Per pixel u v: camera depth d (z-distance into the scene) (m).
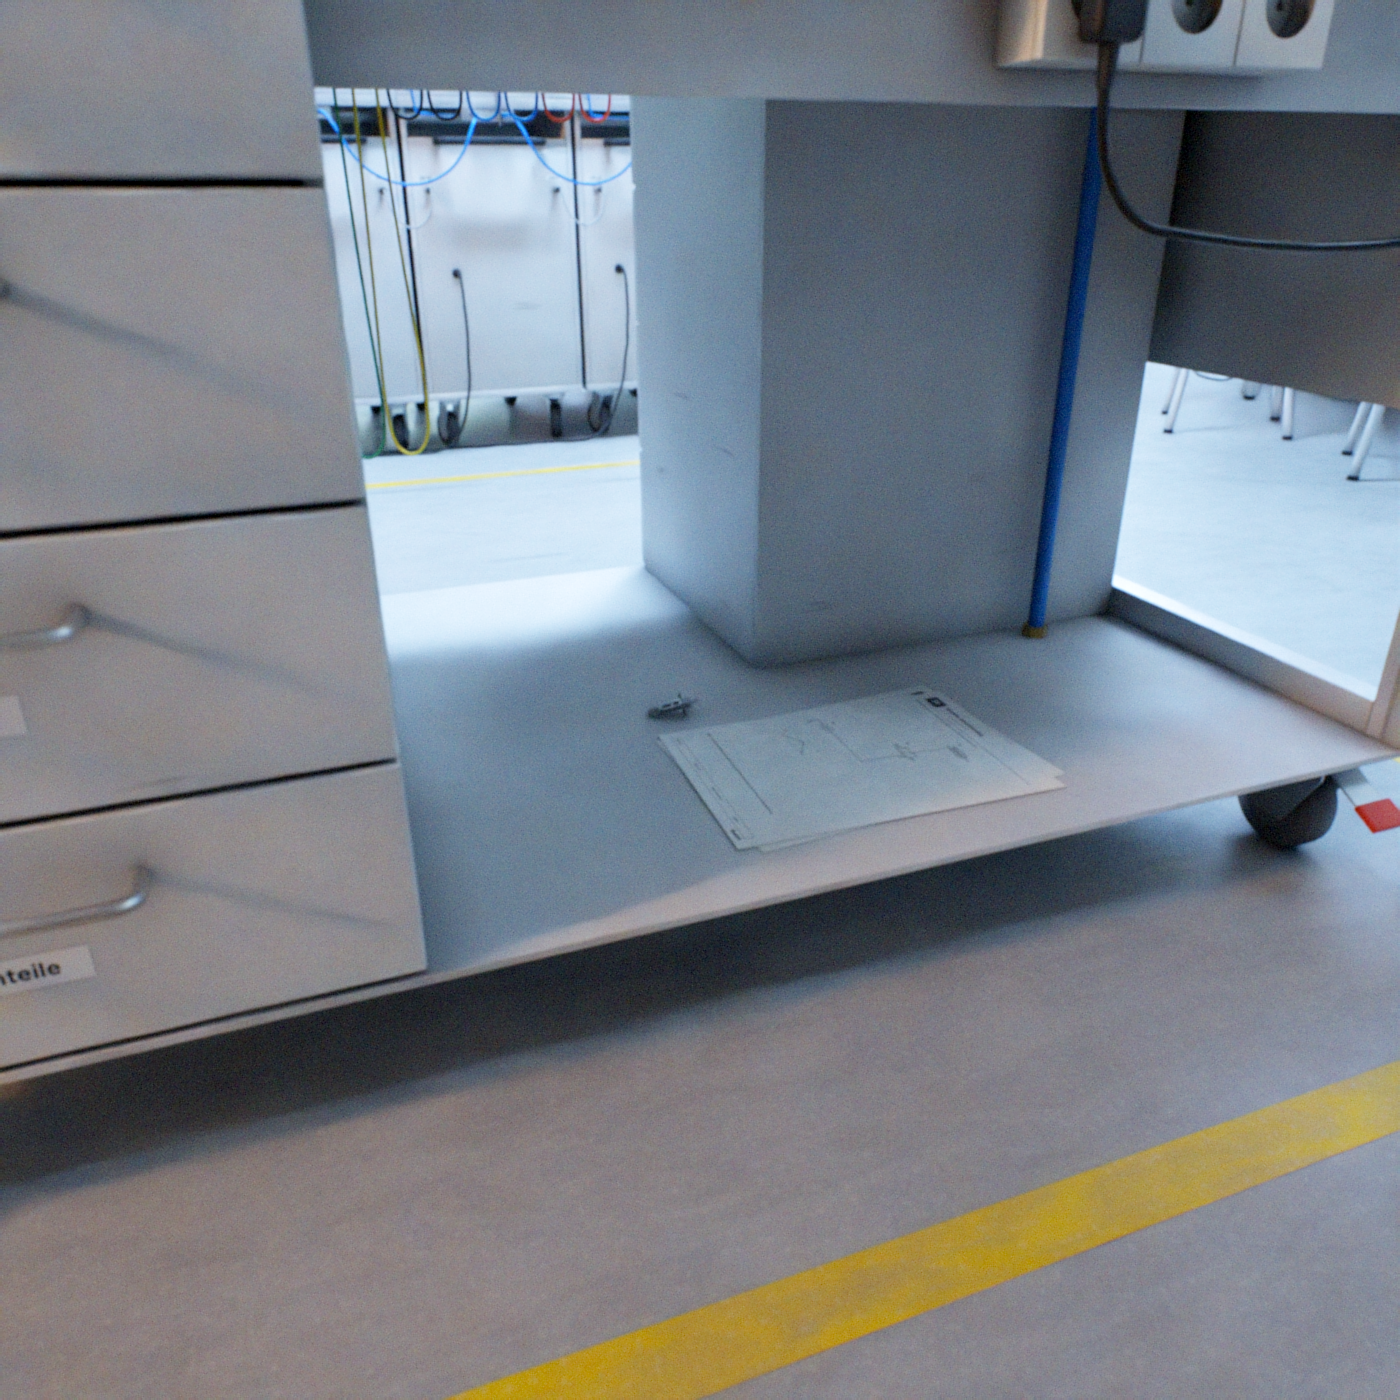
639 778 0.968
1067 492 1.247
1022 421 1.189
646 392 1.384
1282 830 1.098
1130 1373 0.620
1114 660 1.204
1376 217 0.986
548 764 0.992
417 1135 0.779
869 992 0.915
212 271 0.529
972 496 1.203
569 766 0.988
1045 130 1.071
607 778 0.968
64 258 0.506
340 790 0.654
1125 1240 0.698
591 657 1.219
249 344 0.547
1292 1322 0.647
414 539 2.110
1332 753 1.004
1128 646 1.241
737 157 1.037
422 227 2.590
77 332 0.519
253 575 0.589
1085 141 1.091
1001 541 1.240
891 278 1.073
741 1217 0.715
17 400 0.521
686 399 1.258
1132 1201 0.725
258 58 0.504
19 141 0.484
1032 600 1.255
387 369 2.681
